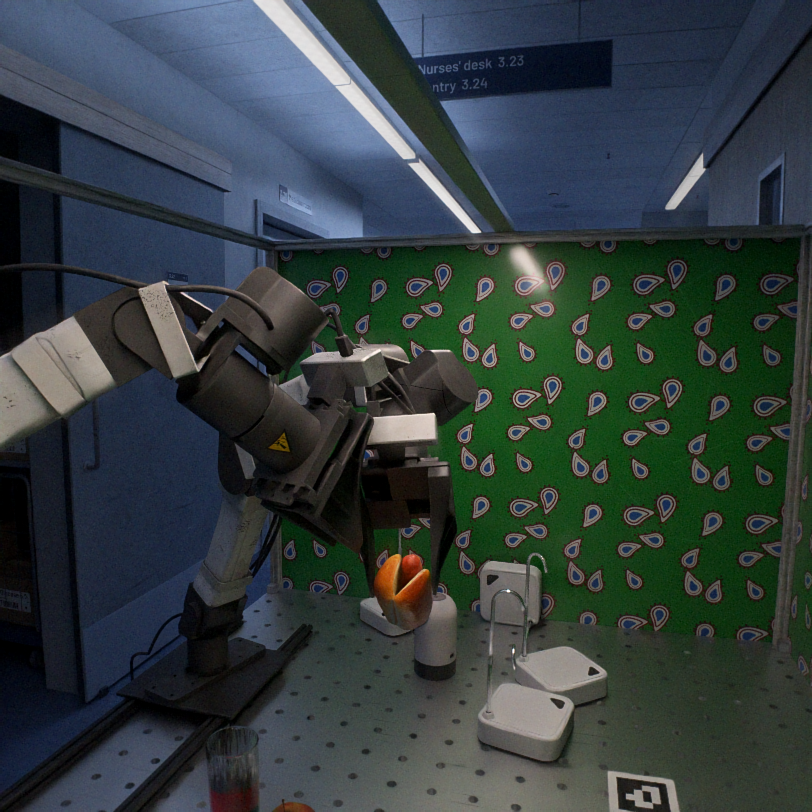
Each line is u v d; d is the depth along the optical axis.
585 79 2.222
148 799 0.729
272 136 3.791
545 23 2.406
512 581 1.213
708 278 1.119
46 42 2.116
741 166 2.095
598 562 1.218
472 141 3.913
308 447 0.512
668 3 2.226
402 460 0.607
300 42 2.465
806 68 1.482
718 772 0.792
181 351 0.432
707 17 2.314
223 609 0.949
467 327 1.245
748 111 1.966
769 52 1.713
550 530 1.238
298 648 1.124
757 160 1.906
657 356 1.155
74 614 2.278
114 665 2.457
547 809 0.733
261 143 3.661
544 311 1.203
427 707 0.949
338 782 0.781
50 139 2.181
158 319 0.426
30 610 2.569
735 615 1.158
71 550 2.253
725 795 0.749
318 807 0.736
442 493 0.600
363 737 0.874
